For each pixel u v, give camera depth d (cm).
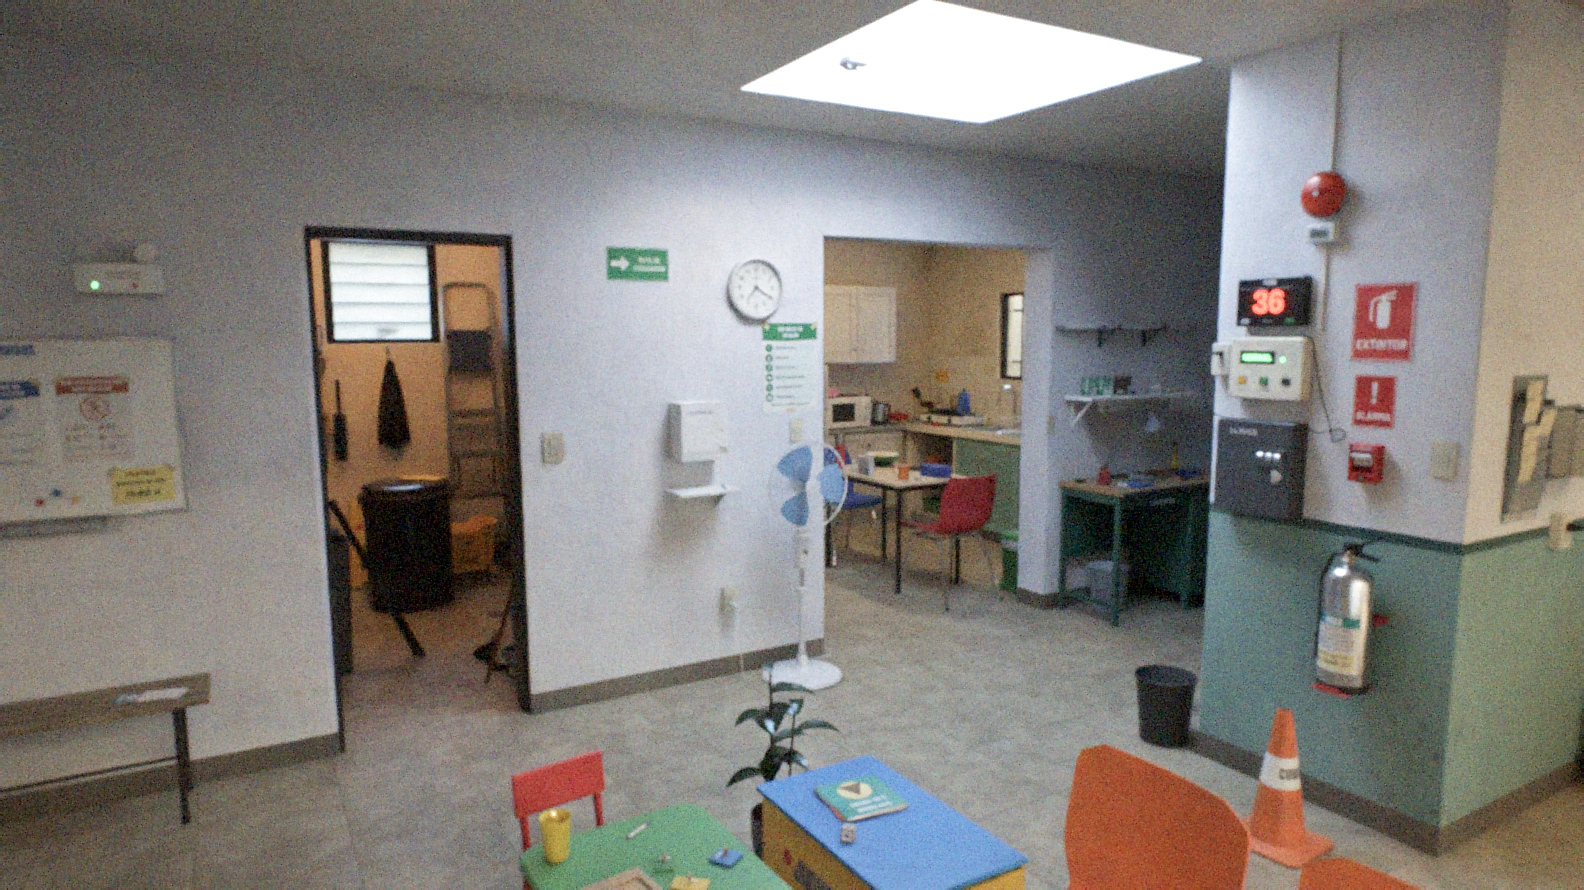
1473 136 287.2
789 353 478.5
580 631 438.5
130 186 336.4
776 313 472.6
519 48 332.6
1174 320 622.4
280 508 371.0
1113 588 553.4
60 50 322.8
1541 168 297.0
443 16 298.9
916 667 489.9
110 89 330.7
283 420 368.3
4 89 316.6
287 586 375.2
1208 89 394.8
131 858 314.6
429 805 348.8
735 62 351.4
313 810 345.7
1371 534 321.3
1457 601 299.8
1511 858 309.4
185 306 348.3
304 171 363.0
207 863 311.3
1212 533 374.1
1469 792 317.0
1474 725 313.8
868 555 738.1
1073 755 386.8
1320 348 332.0
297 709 381.6
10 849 320.6
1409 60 301.1
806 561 467.0
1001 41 440.7
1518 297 298.4
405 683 471.8
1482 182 286.0
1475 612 305.9
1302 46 330.2
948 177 517.5
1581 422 310.8
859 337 841.1
